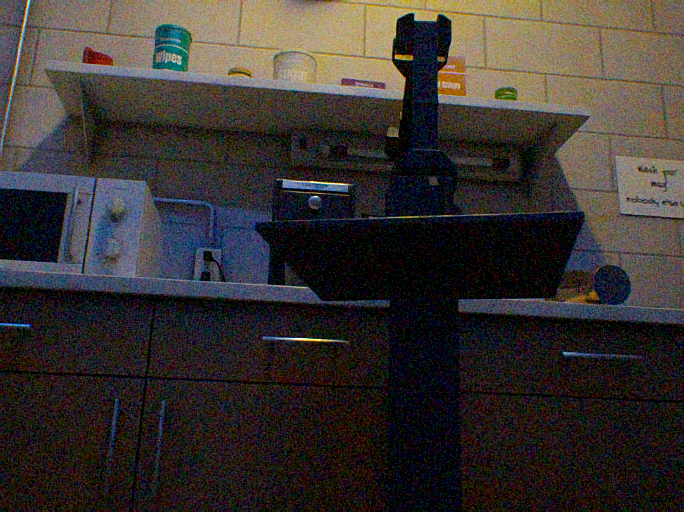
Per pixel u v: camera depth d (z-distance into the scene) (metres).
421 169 1.177
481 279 1.191
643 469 1.436
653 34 2.492
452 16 2.419
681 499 1.427
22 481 1.301
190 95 1.999
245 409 1.382
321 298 1.361
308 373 1.416
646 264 2.231
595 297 1.526
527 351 1.480
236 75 2.104
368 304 1.453
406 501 0.995
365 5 2.393
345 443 1.385
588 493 1.409
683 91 2.436
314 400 1.402
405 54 1.323
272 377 1.406
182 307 1.426
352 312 1.463
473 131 2.153
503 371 1.462
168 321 1.415
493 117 2.065
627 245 2.243
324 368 1.423
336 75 2.303
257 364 1.410
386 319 1.466
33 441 1.323
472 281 1.205
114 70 1.913
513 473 1.404
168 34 2.064
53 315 1.393
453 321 1.057
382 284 1.244
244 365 1.407
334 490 1.357
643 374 1.494
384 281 1.224
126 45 2.250
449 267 1.083
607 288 1.528
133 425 1.351
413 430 1.021
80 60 2.217
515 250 1.032
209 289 1.425
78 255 1.580
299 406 1.396
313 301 1.442
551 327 1.501
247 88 1.952
